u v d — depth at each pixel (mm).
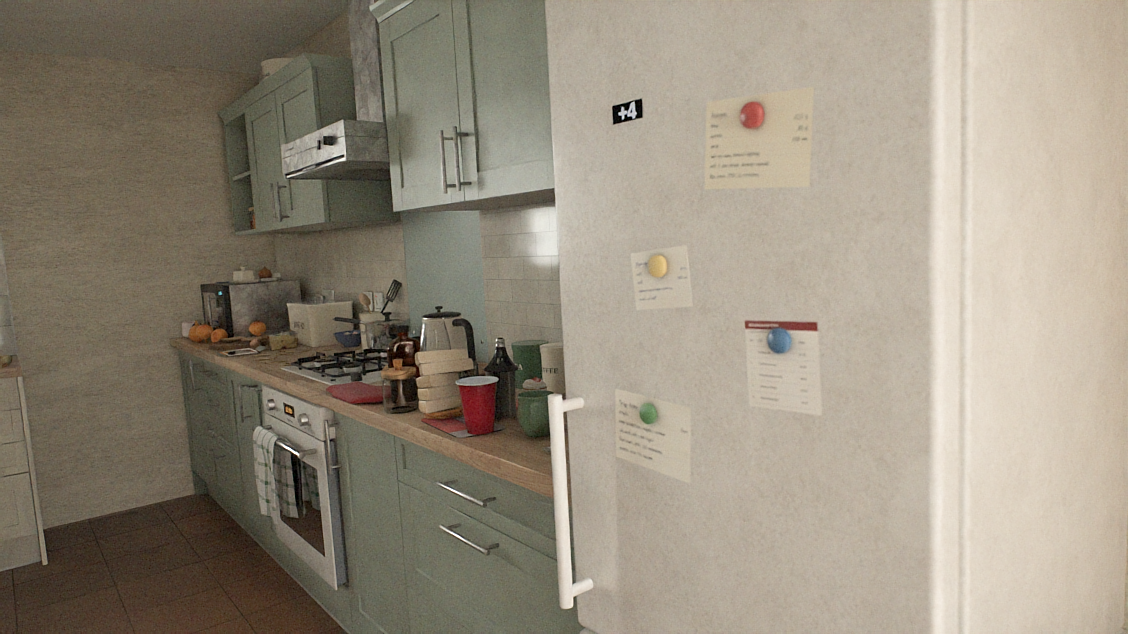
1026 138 805
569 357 1160
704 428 951
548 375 2016
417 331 3004
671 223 957
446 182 1980
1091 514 1014
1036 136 822
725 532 942
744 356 887
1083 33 898
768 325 855
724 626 962
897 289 729
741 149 857
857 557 797
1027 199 816
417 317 2990
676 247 954
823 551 830
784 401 848
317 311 3282
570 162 1105
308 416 2307
